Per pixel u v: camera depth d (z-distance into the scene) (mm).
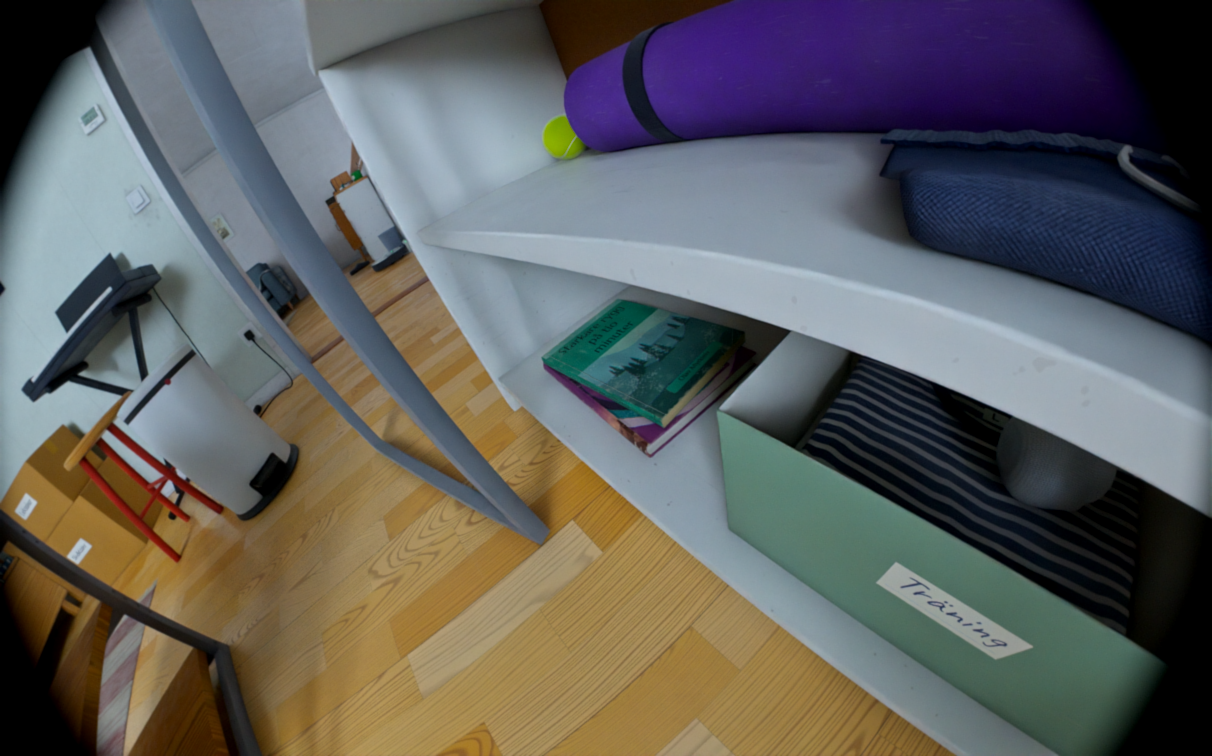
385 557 491
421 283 1653
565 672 314
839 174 126
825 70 148
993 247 50
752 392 219
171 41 75
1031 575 130
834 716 211
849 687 223
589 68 290
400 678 341
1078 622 60
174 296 930
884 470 226
